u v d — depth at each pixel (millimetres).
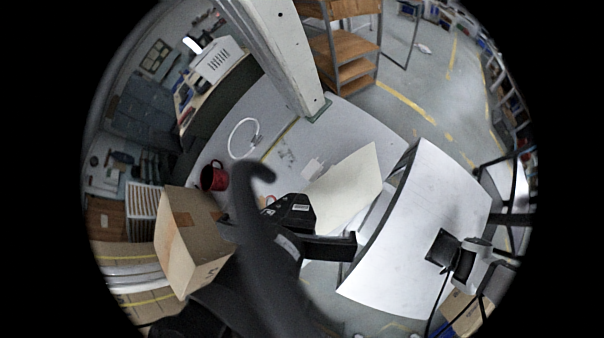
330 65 1016
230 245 336
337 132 372
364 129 354
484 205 183
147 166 1536
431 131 939
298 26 144
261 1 74
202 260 222
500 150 546
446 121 895
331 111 387
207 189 386
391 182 990
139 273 140
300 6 441
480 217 183
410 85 1045
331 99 394
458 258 125
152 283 172
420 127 975
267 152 431
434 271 211
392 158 324
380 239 274
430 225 243
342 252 112
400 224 267
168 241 238
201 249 245
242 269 66
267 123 437
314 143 383
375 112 1106
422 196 262
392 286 239
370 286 255
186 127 619
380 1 289
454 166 242
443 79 924
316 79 282
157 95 1331
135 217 430
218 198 445
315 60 1070
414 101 1017
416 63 1048
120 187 778
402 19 1204
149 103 1262
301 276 1037
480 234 171
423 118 975
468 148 783
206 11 838
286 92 288
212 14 1040
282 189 385
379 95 1119
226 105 785
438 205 245
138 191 568
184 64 1591
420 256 236
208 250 261
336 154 363
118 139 904
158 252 265
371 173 273
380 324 731
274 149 412
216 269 300
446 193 241
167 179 1912
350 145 357
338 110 382
